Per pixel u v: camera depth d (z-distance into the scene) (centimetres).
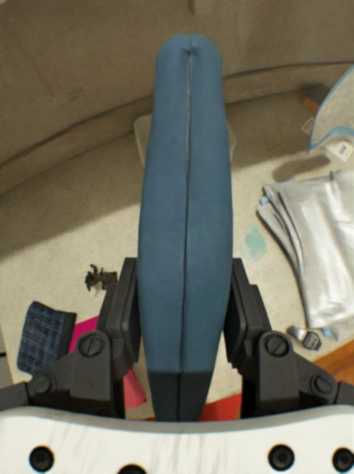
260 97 58.0
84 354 6.7
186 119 5.6
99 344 6.9
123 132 57.5
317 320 38.3
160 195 6.5
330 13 33.7
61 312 46.9
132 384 39.5
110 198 54.0
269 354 6.7
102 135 55.9
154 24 33.8
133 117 53.7
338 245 40.6
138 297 8.6
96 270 42.1
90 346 7.0
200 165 6.1
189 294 7.9
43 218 55.2
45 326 46.5
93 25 30.5
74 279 49.6
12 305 49.7
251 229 47.8
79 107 47.2
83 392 5.5
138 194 53.4
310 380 6.0
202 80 5.1
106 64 39.4
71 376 5.9
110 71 41.3
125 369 7.8
